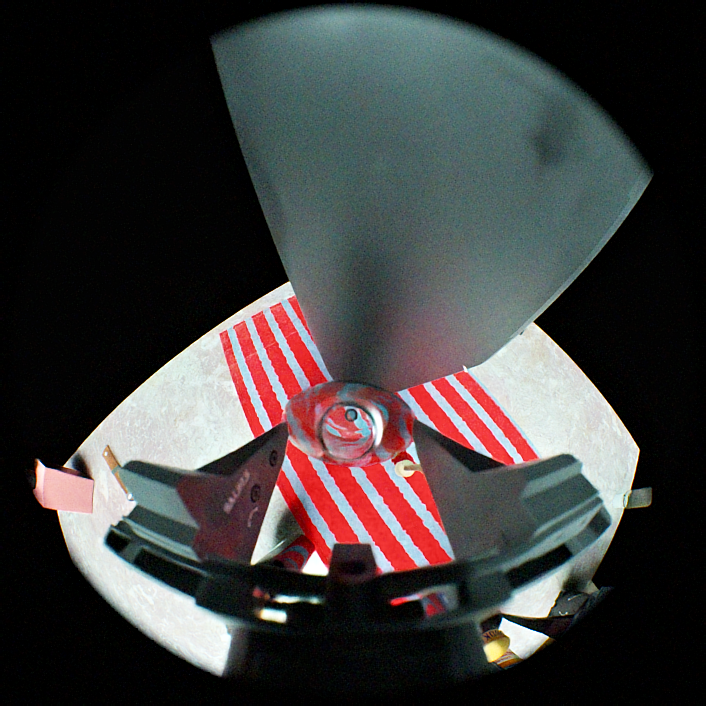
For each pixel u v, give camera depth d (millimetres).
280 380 329
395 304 120
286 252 110
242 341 366
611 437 250
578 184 57
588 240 98
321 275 109
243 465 71
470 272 109
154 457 257
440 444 88
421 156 51
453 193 64
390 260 92
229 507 59
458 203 68
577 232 90
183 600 139
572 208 72
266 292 507
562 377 325
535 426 284
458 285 118
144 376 394
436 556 202
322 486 255
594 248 108
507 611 134
